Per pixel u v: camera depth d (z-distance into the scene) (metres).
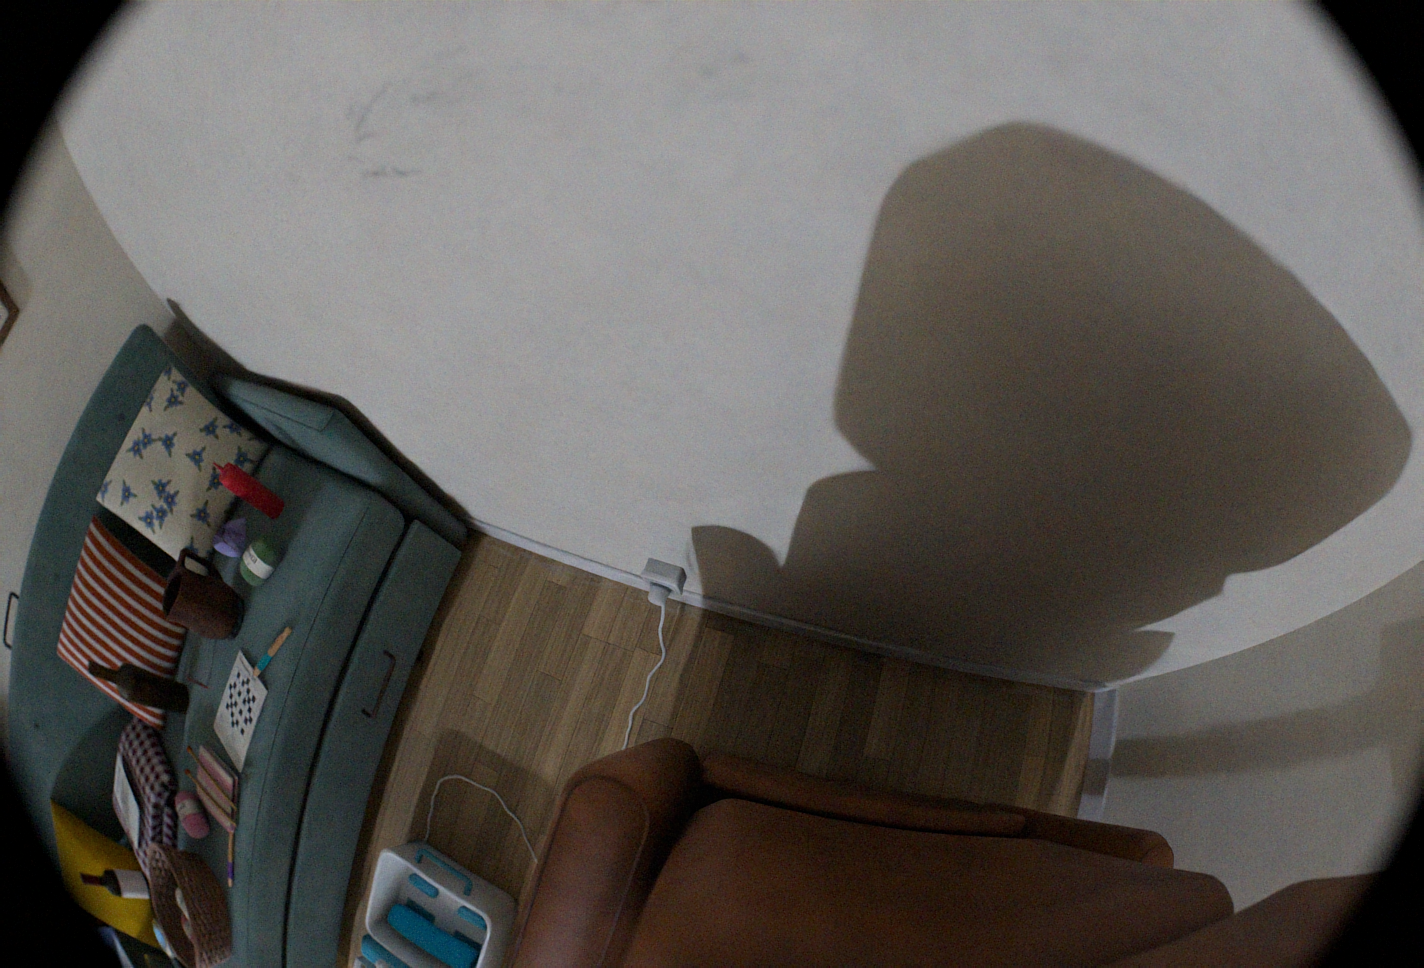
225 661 0.519
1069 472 0.285
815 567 0.610
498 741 0.867
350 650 0.697
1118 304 0.165
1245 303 0.116
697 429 0.399
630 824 0.336
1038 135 0.120
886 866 0.259
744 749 0.865
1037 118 0.114
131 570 0.405
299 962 0.311
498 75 0.153
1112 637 0.535
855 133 0.153
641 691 0.931
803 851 0.279
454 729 0.875
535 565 1.080
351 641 0.682
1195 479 0.227
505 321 0.337
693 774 0.621
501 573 1.071
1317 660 0.237
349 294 0.352
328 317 0.402
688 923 0.169
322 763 0.579
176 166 0.170
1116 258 0.147
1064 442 0.263
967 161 0.145
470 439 0.591
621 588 1.049
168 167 0.166
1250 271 0.103
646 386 0.365
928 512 0.400
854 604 0.709
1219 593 0.329
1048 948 0.127
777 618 0.917
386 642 0.778
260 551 0.574
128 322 0.427
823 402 0.318
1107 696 0.789
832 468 0.388
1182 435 0.206
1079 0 0.062
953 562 0.474
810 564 0.606
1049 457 0.281
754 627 0.996
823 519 0.478
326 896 0.487
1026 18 0.080
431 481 0.891
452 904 0.635
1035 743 0.810
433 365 0.435
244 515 0.688
